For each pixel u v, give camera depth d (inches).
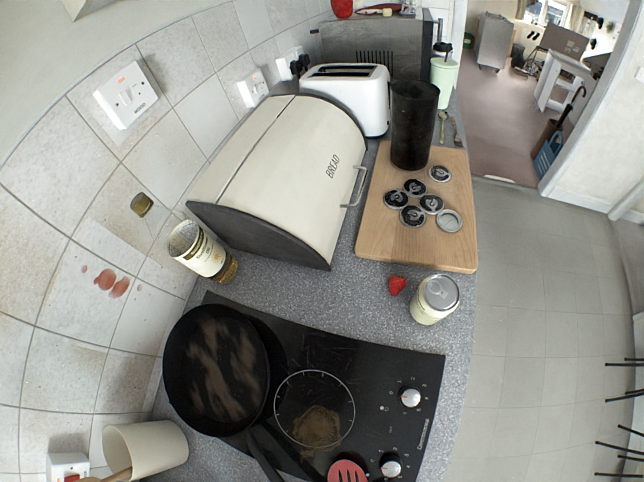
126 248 11.49
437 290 11.69
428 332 14.42
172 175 14.73
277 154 15.79
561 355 35.55
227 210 12.95
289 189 15.02
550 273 46.74
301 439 11.17
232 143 16.82
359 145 22.21
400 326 14.94
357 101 21.54
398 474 8.78
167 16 9.13
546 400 31.13
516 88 100.83
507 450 27.47
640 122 24.32
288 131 17.11
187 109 14.42
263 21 18.82
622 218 49.35
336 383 13.18
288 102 19.41
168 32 9.84
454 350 13.46
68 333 6.61
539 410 30.40
